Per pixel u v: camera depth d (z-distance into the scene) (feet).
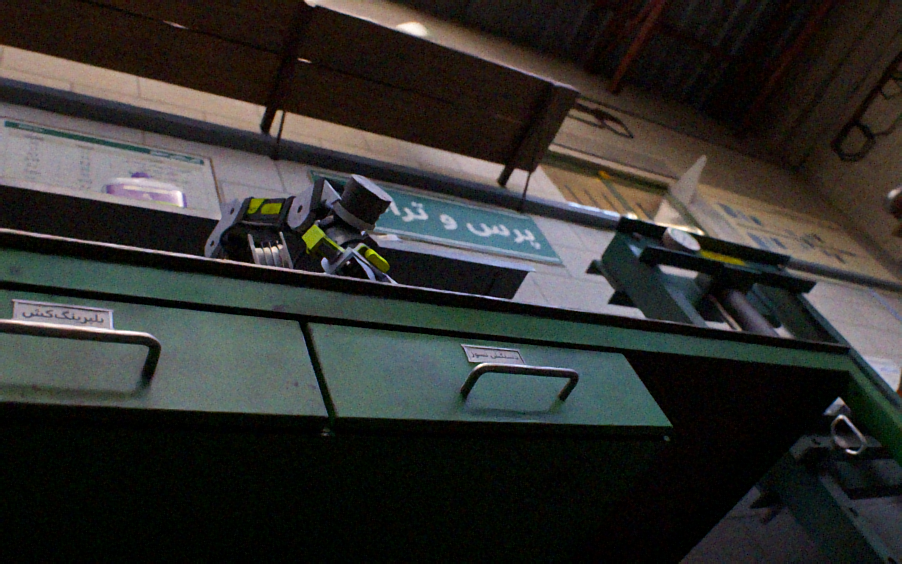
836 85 18.607
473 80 9.052
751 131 20.660
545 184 10.873
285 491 2.362
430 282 6.553
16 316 1.993
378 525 2.679
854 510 5.131
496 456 2.659
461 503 2.781
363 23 8.107
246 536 2.444
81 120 6.970
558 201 10.592
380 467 2.457
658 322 3.586
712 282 7.337
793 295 8.034
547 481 2.901
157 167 6.897
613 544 5.050
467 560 3.091
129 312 2.204
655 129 16.202
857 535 4.956
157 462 2.073
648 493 4.734
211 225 5.411
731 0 18.248
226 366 2.215
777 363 3.923
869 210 17.621
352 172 8.514
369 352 2.559
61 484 1.995
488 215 9.181
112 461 2.008
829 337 7.803
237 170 7.514
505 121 9.602
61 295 2.344
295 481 2.347
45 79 7.234
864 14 18.232
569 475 2.932
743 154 18.198
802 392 4.614
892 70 17.397
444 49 8.652
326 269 3.019
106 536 2.198
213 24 7.537
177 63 7.655
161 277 2.364
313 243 2.947
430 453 2.505
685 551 5.217
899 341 12.590
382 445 2.385
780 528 6.860
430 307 2.907
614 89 16.698
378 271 3.192
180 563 2.414
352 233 3.300
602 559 5.148
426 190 9.032
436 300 2.960
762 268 8.098
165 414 1.996
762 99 18.558
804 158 19.153
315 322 2.807
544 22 16.850
